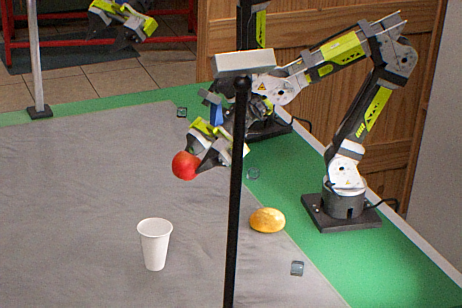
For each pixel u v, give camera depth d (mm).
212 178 2075
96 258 1818
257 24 2063
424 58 3019
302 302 1697
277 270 1781
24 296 1717
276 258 1814
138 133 2260
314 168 2114
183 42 4728
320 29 2812
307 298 1707
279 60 2854
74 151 2185
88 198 2006
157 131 2268
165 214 1950
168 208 1970
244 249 1841
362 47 1682
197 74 2970
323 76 1716
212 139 1794
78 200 2000
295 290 1728
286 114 2354
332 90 2989
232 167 1361
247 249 1841
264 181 2065
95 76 4375
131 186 2048
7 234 1891
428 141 2751
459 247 2700
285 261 1806
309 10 2762
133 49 4646
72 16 4712
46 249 1845
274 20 2744
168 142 2220
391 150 3200
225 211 1959
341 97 3014
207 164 1760
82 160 2148
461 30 2475
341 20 2814
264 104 1770
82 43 4397
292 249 1840
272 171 2103
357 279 1757
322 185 1916
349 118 1821
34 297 1714
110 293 1723
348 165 1839
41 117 2332
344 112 3056
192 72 4407
